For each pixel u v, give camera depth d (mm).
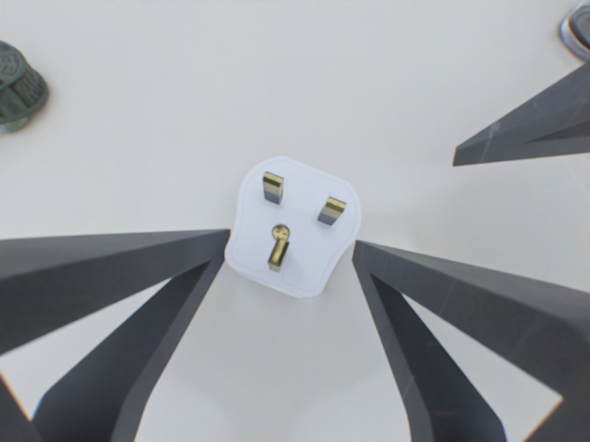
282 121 128
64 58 125
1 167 109
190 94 127
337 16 150
